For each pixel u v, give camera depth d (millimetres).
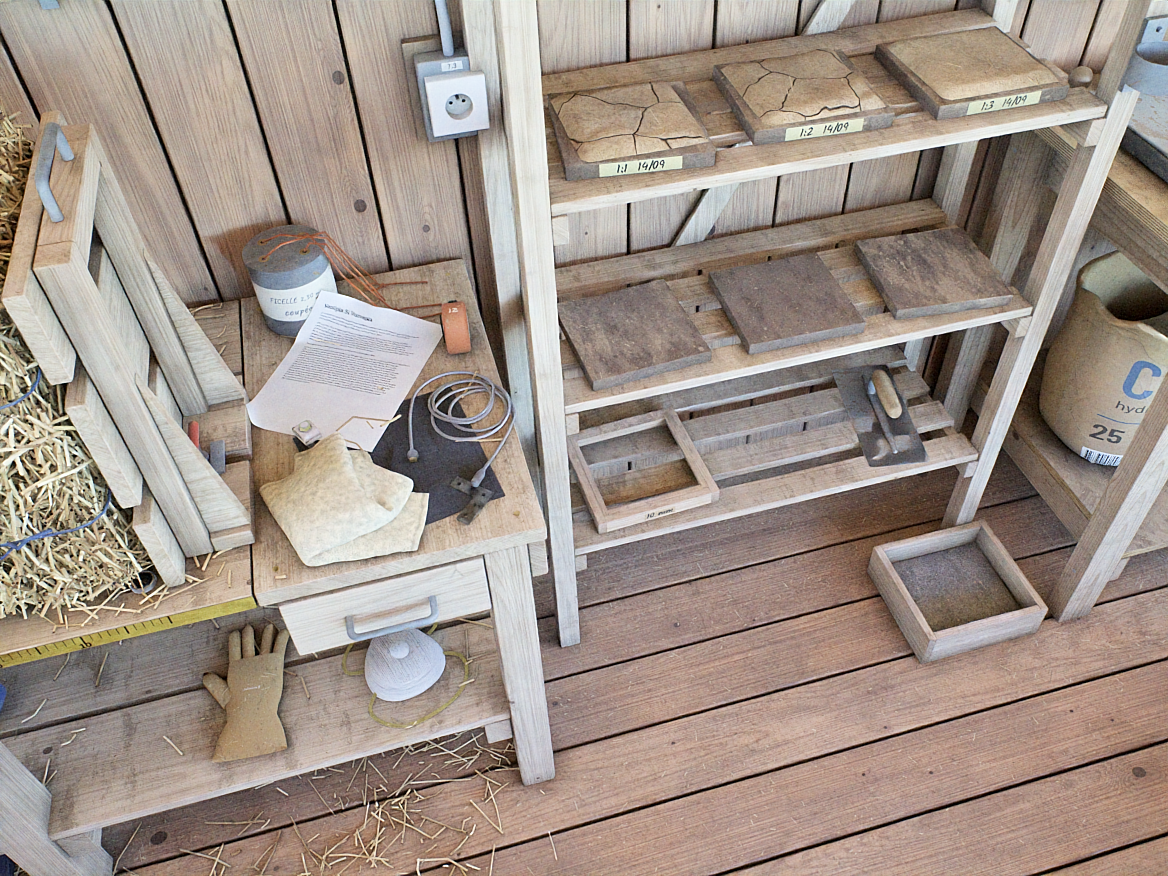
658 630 2011
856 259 1766
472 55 1420
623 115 1354
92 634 1194
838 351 1608
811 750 1826
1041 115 1389
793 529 2182
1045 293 1639
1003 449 2342
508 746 1846
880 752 1819
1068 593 1944
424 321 1573
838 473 1894
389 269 1705
